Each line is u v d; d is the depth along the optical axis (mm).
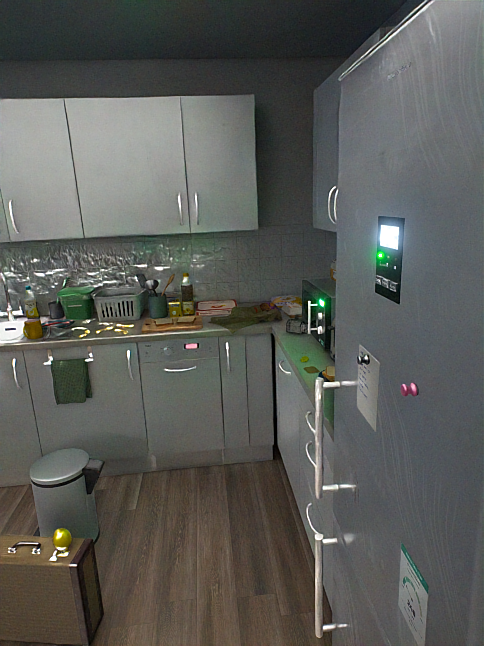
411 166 640
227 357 2390
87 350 2337
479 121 485
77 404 2413
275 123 2671
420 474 679
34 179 2332
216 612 1736
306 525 1899
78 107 2262
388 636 868
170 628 1683
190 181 2409
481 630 572
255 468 2629
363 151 817
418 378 662
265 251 2866
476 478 535
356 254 888
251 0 1835
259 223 2822
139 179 2381
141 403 2449
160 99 2288
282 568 1922
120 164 2352
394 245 708
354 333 932
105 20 1973
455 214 539
